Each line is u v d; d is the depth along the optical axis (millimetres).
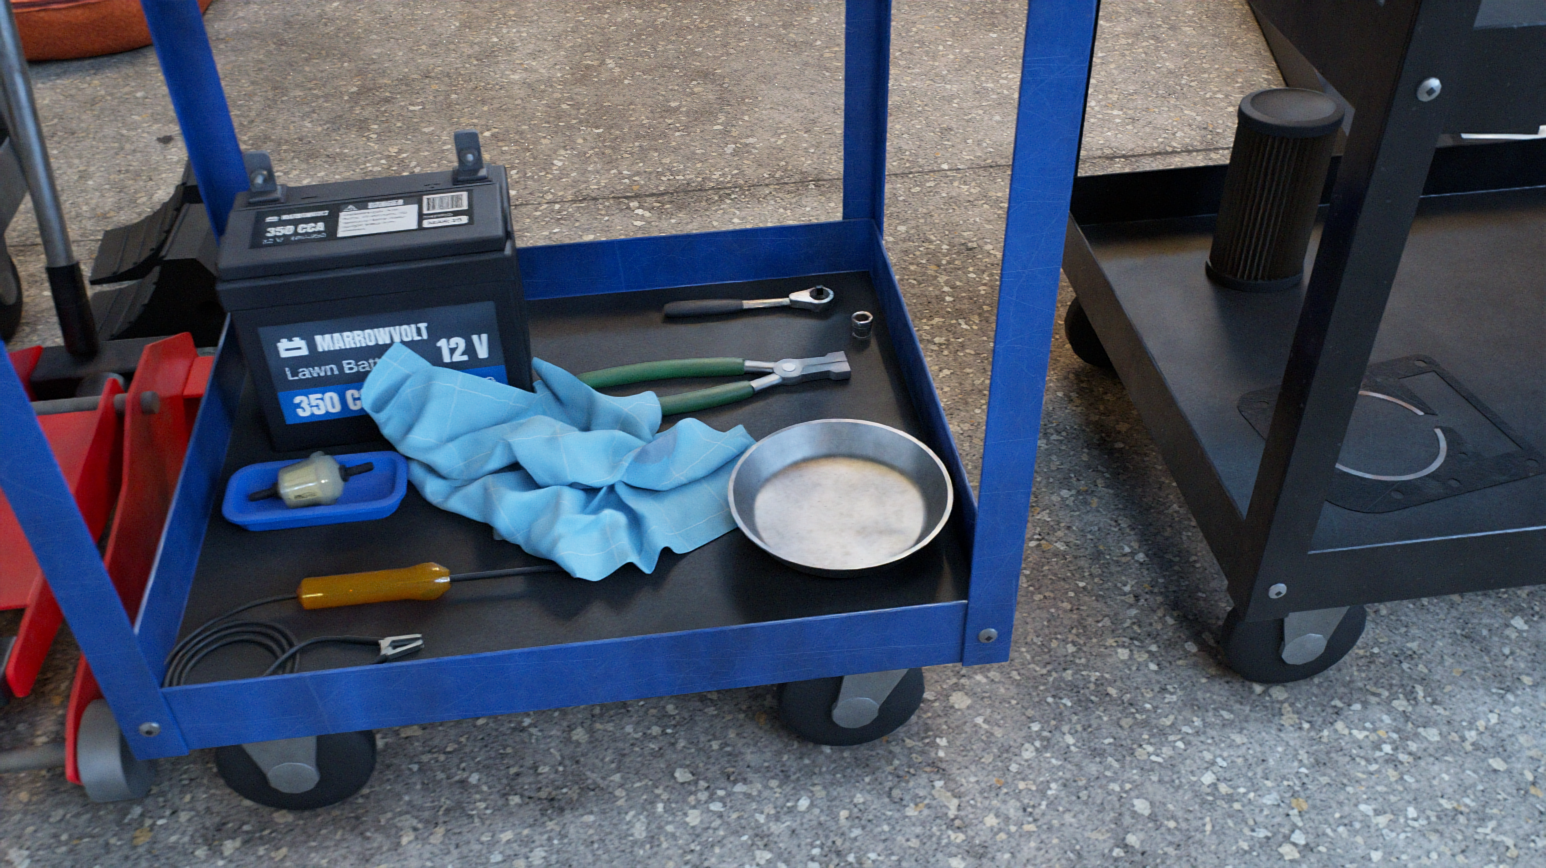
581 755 969
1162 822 919
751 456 967
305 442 1027
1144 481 1176
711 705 1001
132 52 1871
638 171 1598
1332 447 802
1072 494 1165
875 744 972
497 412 1020
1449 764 950
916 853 904
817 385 1082
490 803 940
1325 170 1113
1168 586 1083
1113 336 1092
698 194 1556
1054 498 1162
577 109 1720
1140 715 987
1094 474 1184
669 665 836
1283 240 1140
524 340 1023
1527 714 981
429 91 1765
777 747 971
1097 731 977
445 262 952
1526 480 984
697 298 1177
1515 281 1175
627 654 825
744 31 1888
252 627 894
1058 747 967
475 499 962
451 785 952
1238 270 1166
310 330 969
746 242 1173
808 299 1154
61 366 1186
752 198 1547
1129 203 1246
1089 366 1300
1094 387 1276
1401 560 877
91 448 1033
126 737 810
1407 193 696
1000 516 788
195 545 948
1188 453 963
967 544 928
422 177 1041
